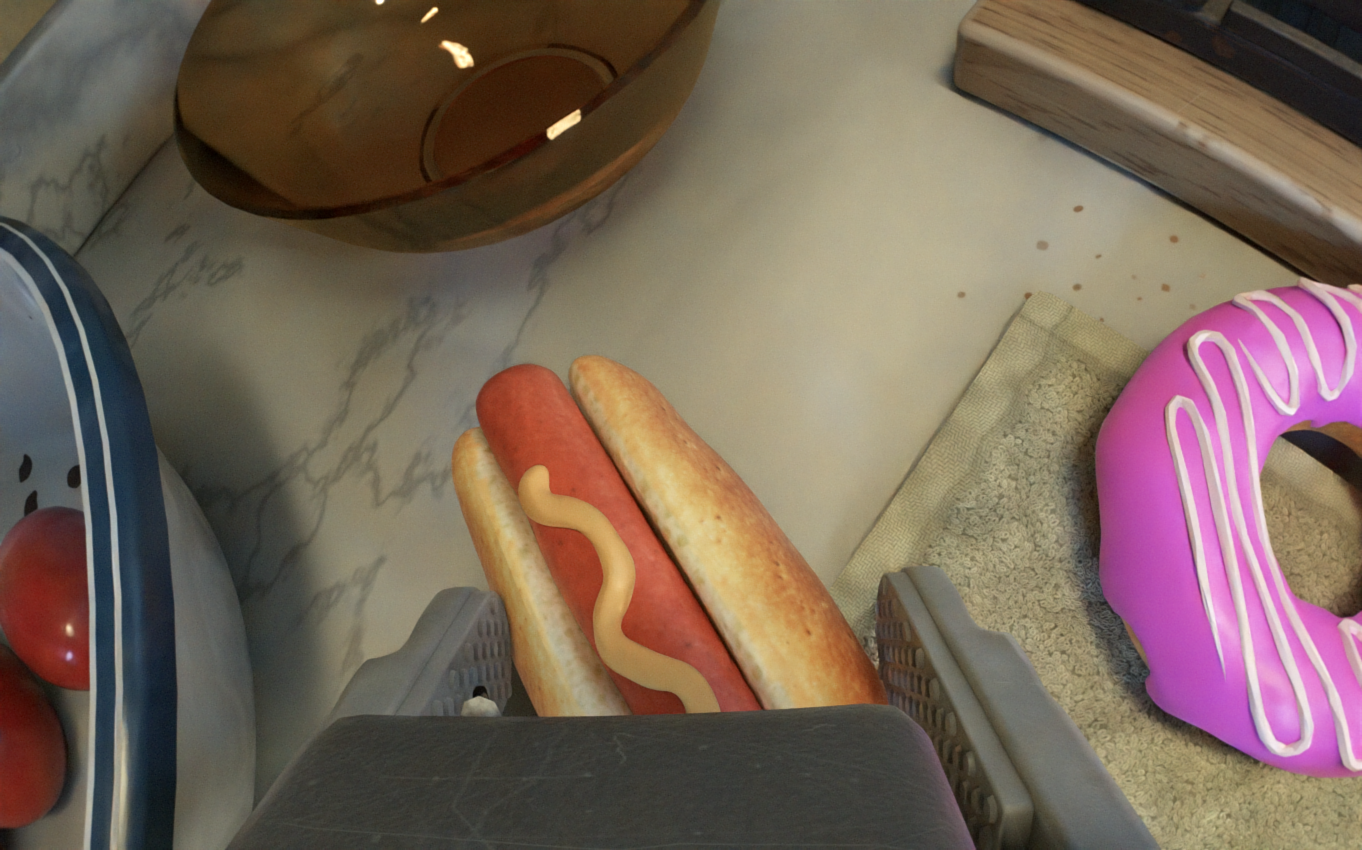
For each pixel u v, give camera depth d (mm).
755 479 189
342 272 234
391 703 102
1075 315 180
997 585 166
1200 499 129
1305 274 175
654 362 203
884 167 208
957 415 179
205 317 242
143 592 118
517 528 152
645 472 145
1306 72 150
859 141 212
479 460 158
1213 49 165
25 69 215
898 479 182
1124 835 67
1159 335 179
